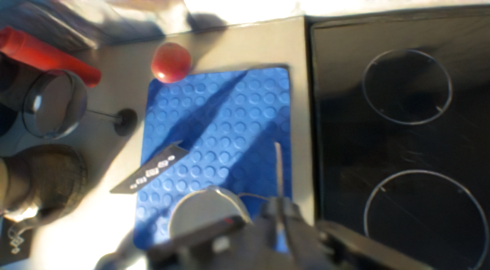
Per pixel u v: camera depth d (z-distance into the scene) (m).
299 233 0.083
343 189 0.300
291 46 0.349
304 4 0.325
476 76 0.283
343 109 0.322
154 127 0.380
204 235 0.093
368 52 0.329
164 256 0.078
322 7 0.330
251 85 0.348
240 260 0.063
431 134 0.284
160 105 0.386
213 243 0.094
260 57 0.359
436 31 0.308
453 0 0.295
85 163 0.380
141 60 0.425
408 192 0.278
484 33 0.290
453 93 0.287
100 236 0.368
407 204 0.275
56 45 0.461
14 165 0.290
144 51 0.428
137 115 0.399
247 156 0.326
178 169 0.351
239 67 0.365
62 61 0.355
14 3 0.325
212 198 0.308
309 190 0.298
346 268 0.089
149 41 0.430
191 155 0.350
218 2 0.327
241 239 0.080
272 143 0.321
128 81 0.422
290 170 0.306
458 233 0.253
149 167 0.318
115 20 0.374
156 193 0.352
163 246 0.085
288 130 0.318
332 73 0.337
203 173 0.339
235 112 0.346
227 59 0.374
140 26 0.392
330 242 0.091
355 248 0.077
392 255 0.070
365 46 0.332
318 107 0.335
